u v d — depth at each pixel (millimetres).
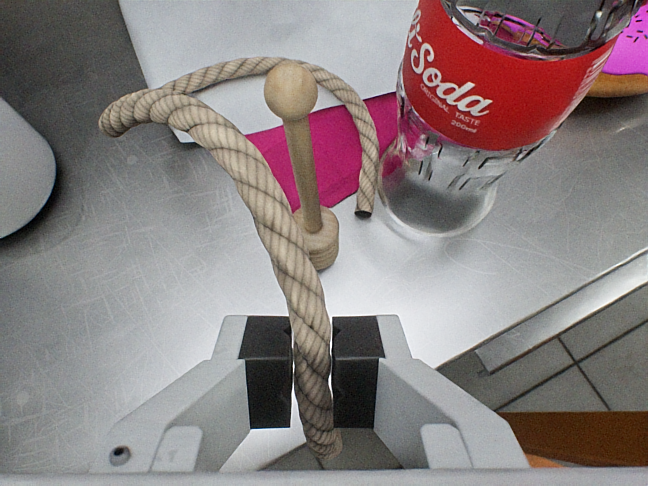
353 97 210
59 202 214
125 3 217
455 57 107
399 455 85
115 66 241
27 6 258
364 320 95
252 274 199
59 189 216
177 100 100
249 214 209
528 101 108
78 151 223
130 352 189
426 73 117
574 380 993
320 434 104
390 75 220
